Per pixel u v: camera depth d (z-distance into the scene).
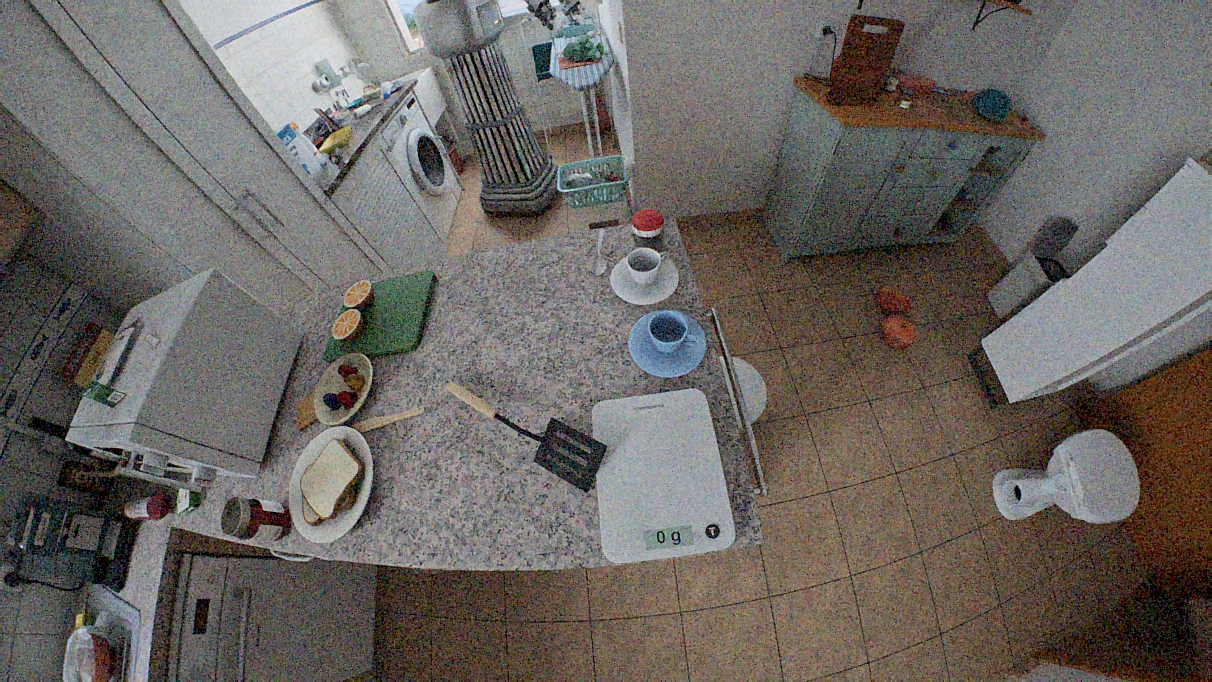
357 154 1.242
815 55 1.093
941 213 1.373
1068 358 0.759
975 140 0.991
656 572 1.088
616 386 0.509
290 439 0.529
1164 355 0.622
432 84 2.097
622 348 0.541
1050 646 0.605
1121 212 0.746
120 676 0.261
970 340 1.327
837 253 1.708
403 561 0.407
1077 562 0.717
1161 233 0.396
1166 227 0.378
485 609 1.073
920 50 1.010
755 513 0.392
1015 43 0.860
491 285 0.651
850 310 1.517
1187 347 0.520
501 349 0.570
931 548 0.943
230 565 0.570
